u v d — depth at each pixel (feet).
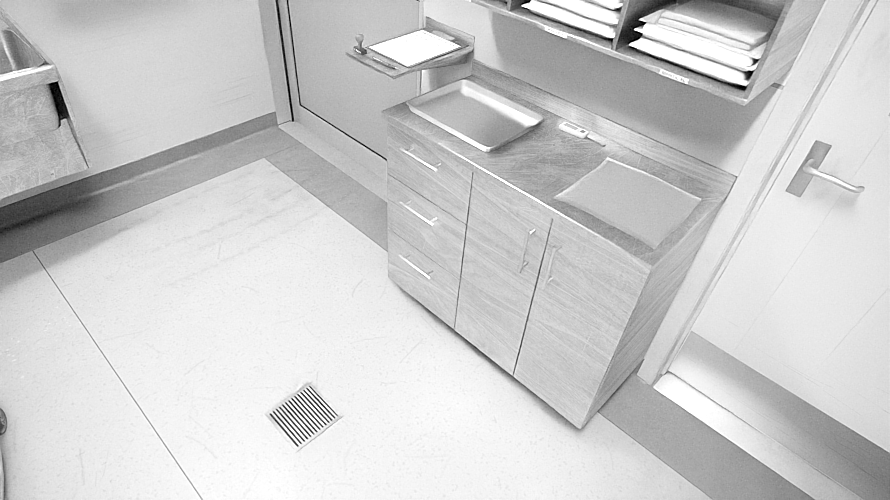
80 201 9.088
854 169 4.687
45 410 6.280
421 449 6.209
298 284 7.993
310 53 9.944
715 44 3.940
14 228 8.505
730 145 4.982
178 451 6.017
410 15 7.706
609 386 6.041
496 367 7.114
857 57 4.328
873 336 5.194
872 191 4.667
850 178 4.739
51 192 8.754
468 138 5.471
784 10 3.443
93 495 5.616
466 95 6.342
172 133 9.724
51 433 6.080
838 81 4.487
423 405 6.631
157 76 9.037
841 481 6.133
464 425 6.466
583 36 4.553
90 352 6.901
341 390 6.716
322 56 9.715
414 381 6.878
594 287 4.989
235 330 7.299
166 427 6.216
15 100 6.300
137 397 6.474
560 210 4.823
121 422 6.228
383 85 8.856
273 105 10.949
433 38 6.696
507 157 5.418
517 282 5.742
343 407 6.544
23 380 6.549
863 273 5.008
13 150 6.822
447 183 5.823
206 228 8.781
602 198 4.990
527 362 6.269
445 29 6.780
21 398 6.373
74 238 8.421
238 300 7.693
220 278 7.986
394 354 7.168
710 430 6.619
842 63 4.401
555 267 5.233
